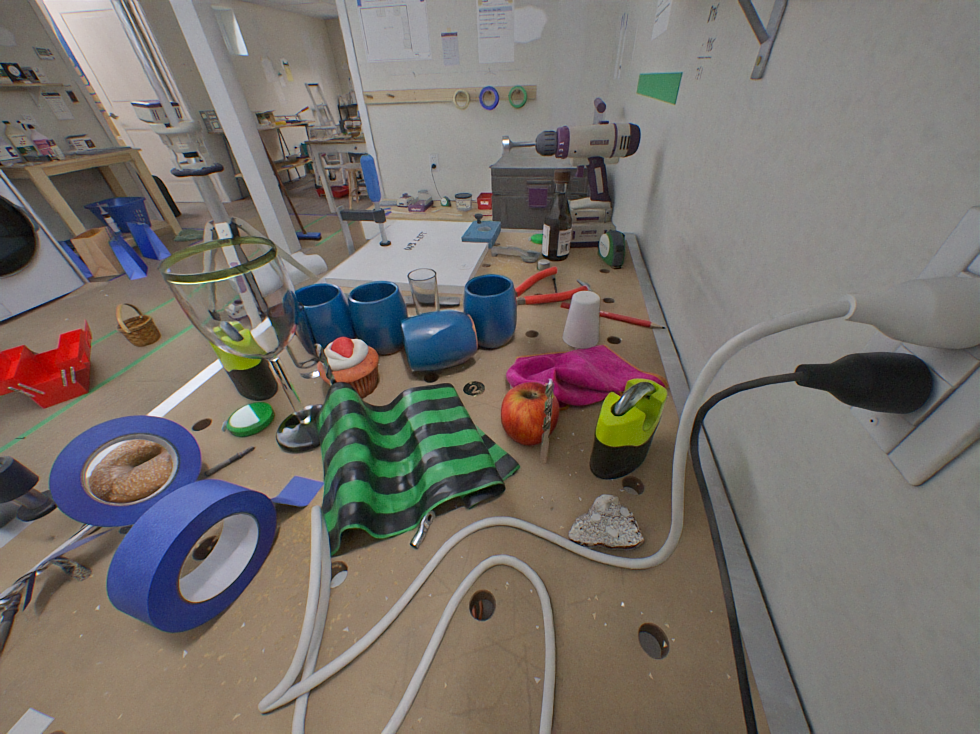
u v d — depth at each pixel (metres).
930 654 0.165
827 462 0.235
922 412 0.172
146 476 0.357
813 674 0.231
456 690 0.243
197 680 0.252
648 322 0.583
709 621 0.270
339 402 0.381
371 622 0.276
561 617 0.274
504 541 0.321
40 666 0.261
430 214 2.419
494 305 0.494
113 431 0.320
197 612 0.259
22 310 2.507
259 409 0.444
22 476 0.289
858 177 0.231
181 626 0.249
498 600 0.285
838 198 0.246
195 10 2.283
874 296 0.158
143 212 3.496
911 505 0.179
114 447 0.421
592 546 0.313
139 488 0.354
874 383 0.172
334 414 0.378
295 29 5.716
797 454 0.264
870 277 0.215
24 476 0.291
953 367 0.161
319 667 0.255
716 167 0.457
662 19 0.844
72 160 2.898
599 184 0.797
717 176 0.451
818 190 0.267
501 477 0.370
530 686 0.244
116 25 3.793
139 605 0.228
